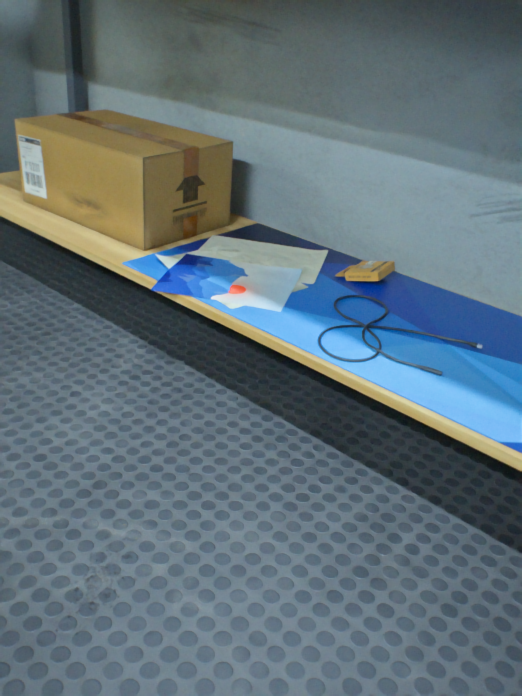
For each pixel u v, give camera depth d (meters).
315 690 0.838
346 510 1.129
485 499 1.177
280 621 0.925
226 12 1.712
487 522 1.126
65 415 1.314
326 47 1.550
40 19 2.248
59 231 1.648
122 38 2.006
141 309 1.747
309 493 1.161
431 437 1.330
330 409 1.394
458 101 1.382
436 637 0.919
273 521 1.095
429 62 1.397
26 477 1.149
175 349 1.573
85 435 1.263
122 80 2.067
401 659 0.885
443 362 1.186
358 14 1.470
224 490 1.153
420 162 1.483
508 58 1.290
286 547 1.046
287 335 1.238
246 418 1.346
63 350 1.535
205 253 1.572
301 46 1.594
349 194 1.636
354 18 1.479
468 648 0.907
